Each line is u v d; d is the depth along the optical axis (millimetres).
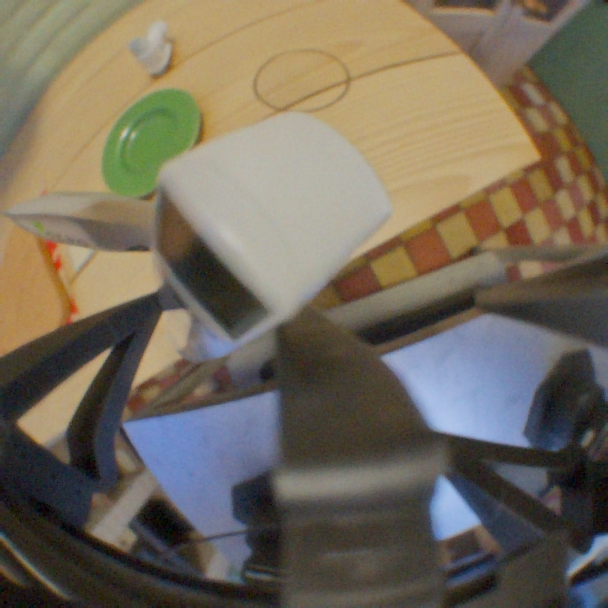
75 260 254
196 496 406
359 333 797
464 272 777
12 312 262
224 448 378
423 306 803
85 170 240
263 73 207
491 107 185
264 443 369
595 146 661
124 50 209
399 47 186
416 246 993
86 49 209
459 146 200
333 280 1044
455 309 699
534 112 791
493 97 182
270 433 365
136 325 86
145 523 1276
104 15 160
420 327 717
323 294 1055
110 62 214
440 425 339
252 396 361
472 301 690
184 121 205
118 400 74
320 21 188
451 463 58
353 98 204
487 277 769
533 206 894
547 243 908
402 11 171
